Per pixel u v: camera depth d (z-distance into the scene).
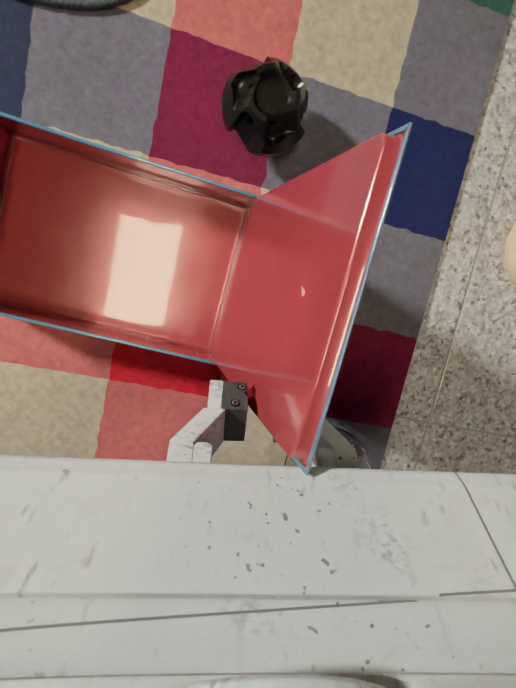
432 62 0.296
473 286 0.336
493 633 0.104
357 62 0.287
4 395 0.286
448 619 0.105
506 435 0.367
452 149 0.310
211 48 0.270
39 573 0.101
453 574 0.111
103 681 0.087
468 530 0.121
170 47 0.266
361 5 0.282
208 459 0.140
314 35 0.280
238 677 0.080
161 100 0.271
